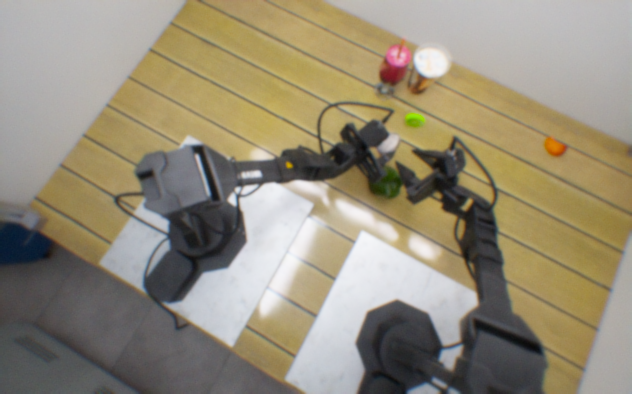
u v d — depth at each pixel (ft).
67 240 2.901
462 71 3.303
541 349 1.389
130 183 3.023
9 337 4.287
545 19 2.502
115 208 2.969
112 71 3.082
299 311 2.772
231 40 3.376
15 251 4.508
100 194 2.998
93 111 3.111
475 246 1.831
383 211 2.972
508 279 2.838
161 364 5.000
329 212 2.968
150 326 5.124
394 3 3.070
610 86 2.713
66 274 5.300
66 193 2.999
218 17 3.440
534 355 1.334
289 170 1.968
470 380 1.284
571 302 2.796
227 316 2.711
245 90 3.246
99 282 5.273
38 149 2.795
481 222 1.958
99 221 2.941
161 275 2.613
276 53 3.343
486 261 1.752
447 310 2.728
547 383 2.652
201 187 1.520
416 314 2.692
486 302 1.507
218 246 2.631
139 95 3.229
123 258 2.816
